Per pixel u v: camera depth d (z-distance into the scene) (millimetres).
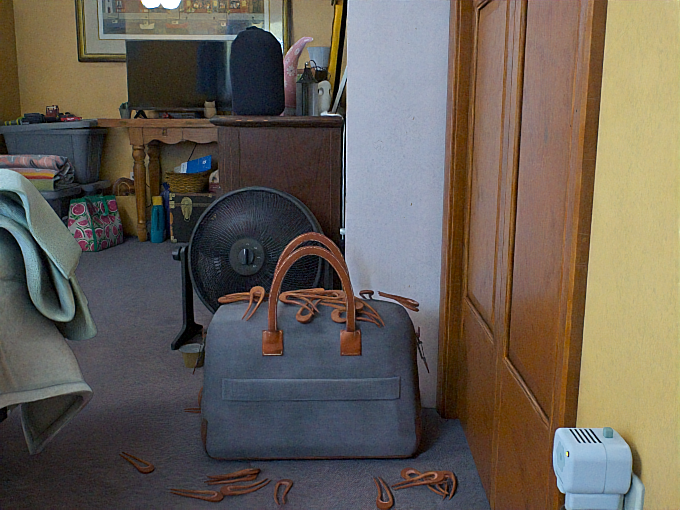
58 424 1472
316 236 1687
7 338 1315
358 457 1576
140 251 4165
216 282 2324
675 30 544
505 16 1287
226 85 4428
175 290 3207
